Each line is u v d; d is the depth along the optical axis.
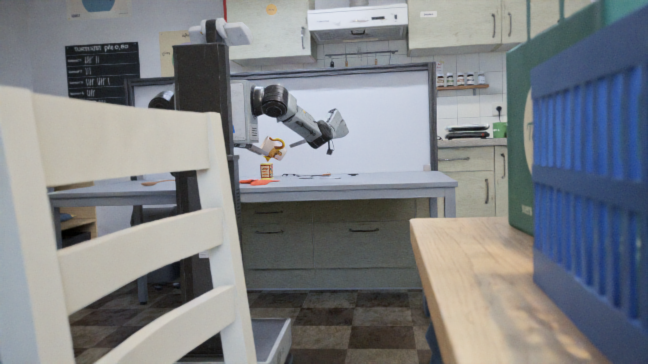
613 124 0.314
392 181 2.258
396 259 3.232
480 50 3.541
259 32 3.475
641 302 0.282
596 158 0.341
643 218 0.277
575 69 0.374
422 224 0.895
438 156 3.161
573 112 0.384
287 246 3.304
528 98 0.743
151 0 3.881
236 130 1.781
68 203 2.333
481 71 3.589
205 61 1.663
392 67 2.930
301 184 2.290
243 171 3.103
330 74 2.964
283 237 3.303
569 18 0.602
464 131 3.683
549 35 0.661
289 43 3.458
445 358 0.409
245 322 0.779
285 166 3.071
